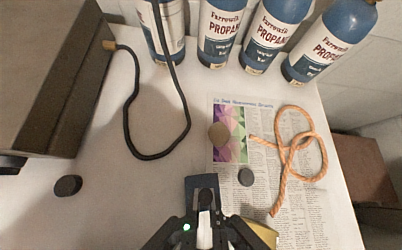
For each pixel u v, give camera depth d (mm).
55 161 231
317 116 356
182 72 334
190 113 301
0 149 142
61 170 228
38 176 221
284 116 338
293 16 232
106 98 282
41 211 207
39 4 210
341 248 258
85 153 243
